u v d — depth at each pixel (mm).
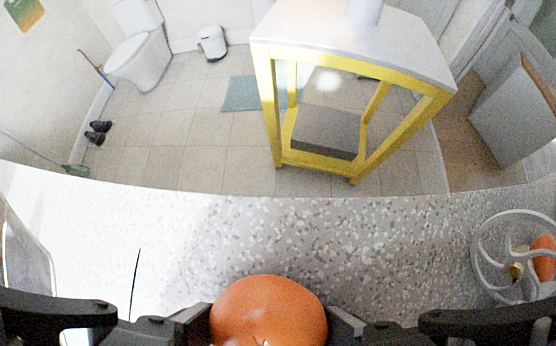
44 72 601
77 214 98
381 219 94
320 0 410
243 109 1231
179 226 97
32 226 89
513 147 787
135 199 103
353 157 859
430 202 95
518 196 85
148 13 975
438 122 1159
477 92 1308
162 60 1399
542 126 450
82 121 1151
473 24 491
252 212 99
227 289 66
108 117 1328
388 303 75
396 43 327
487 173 972
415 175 1016
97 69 1172
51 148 812
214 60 1405
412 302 73
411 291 76
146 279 84
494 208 87
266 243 93
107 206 102
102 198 104
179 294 81
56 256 81
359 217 96
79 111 1096
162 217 99
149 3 933
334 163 912
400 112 1195
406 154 1071
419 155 1064
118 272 84
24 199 102
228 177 1063
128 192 105
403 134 486
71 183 109
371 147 1099
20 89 400
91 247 89
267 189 1029
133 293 79
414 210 94
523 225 74
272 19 363
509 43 760
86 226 95
